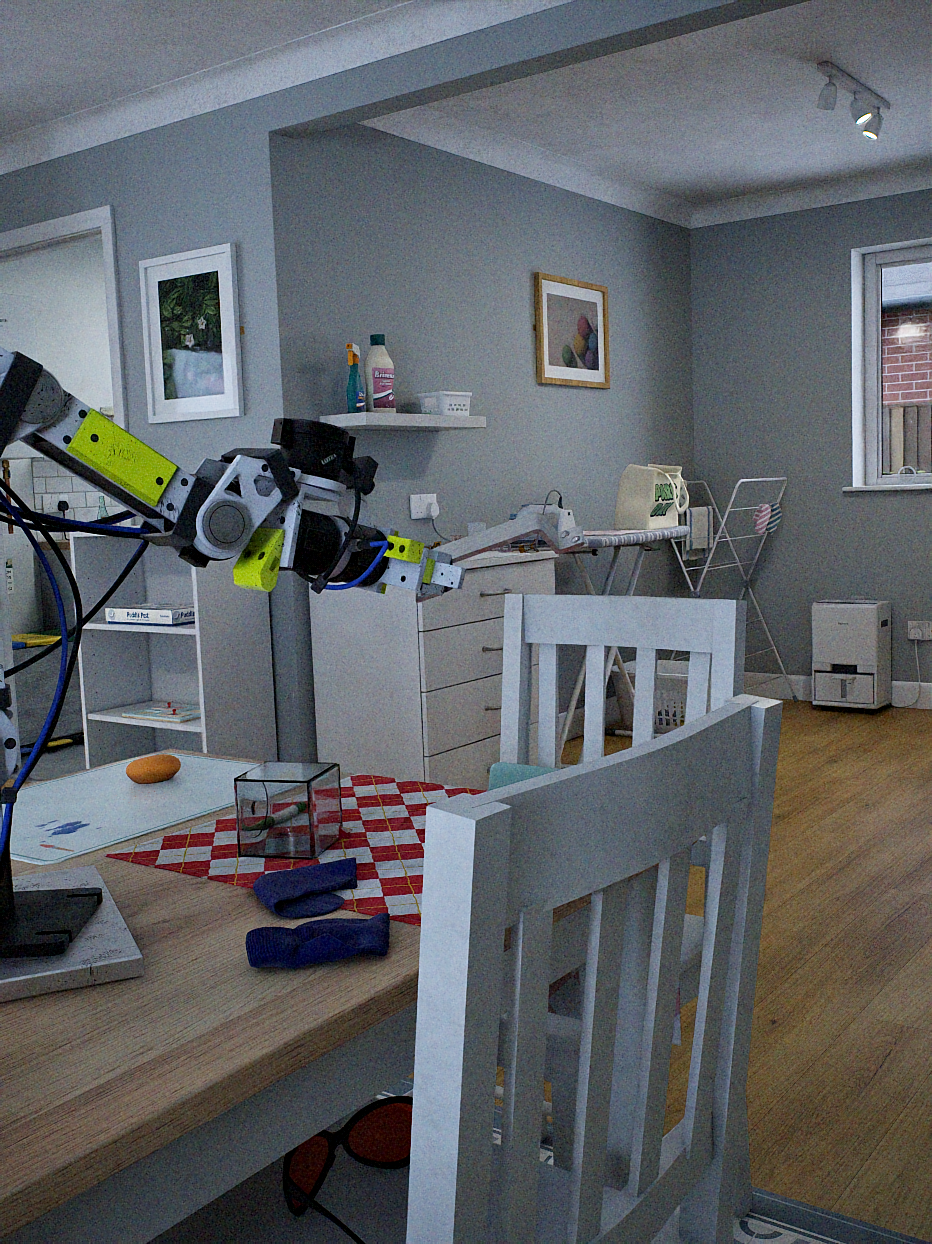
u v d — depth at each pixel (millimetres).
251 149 3894
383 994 875
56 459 1028
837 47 3882
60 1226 727
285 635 4036
